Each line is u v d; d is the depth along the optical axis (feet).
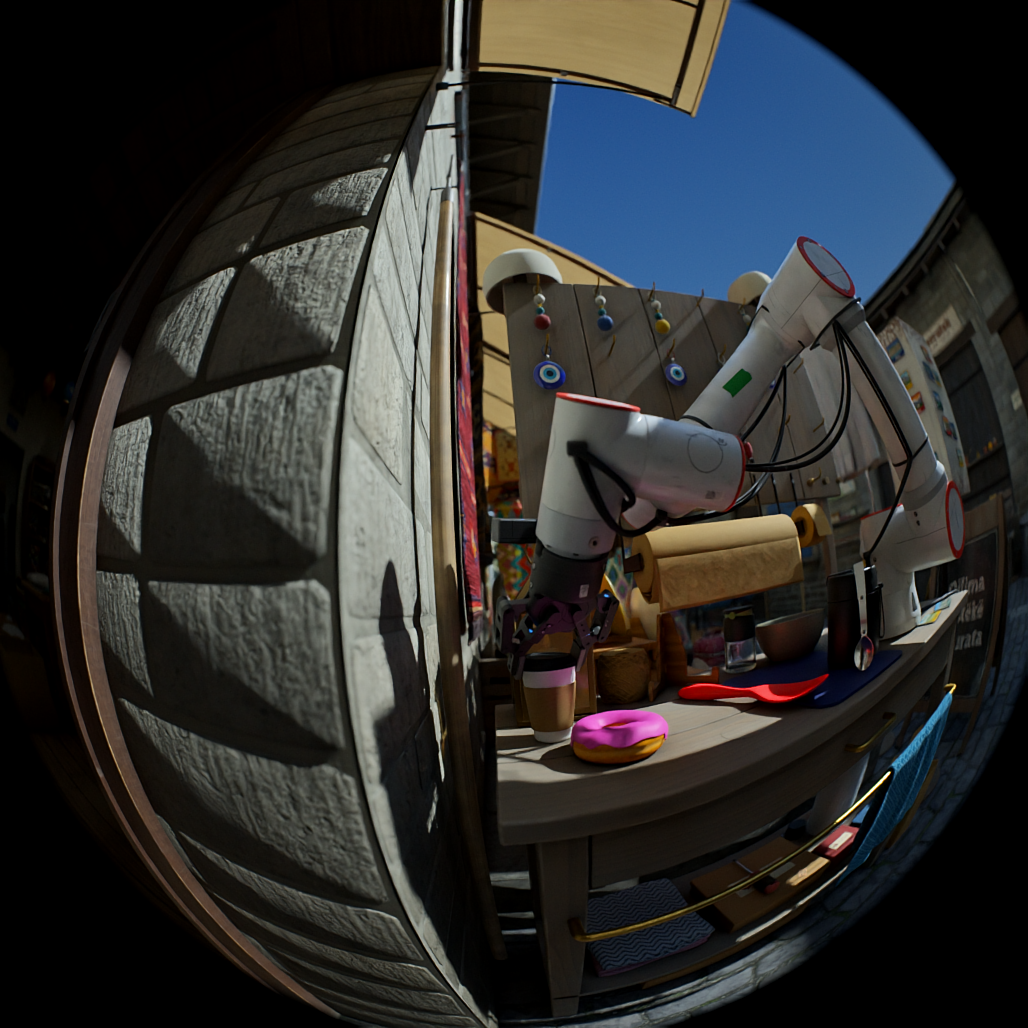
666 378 2.546
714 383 1.636
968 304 2.889
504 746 1.377
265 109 2.394
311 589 0.714
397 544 1.236
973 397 4.429
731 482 1.132
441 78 1.854
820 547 15.264
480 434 5.282
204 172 1.026
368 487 0.962
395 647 1.064
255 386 0.815
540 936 1.199
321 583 0.725
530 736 1.484
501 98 8.666
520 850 2.386
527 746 1.360
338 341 0.860
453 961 0.542
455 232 5.190
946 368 5.813
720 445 1.142
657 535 1.926
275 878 0.484
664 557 1.858
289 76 1.183
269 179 1.098
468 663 3.790
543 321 2.466
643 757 1.057
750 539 1.902
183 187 3.002
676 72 1.501
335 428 0.805
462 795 1.295
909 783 0.561
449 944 0.630
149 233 3.312
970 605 1.601
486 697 5.651
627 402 2.479
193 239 1.003
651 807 0.771
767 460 2.445
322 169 1.088
